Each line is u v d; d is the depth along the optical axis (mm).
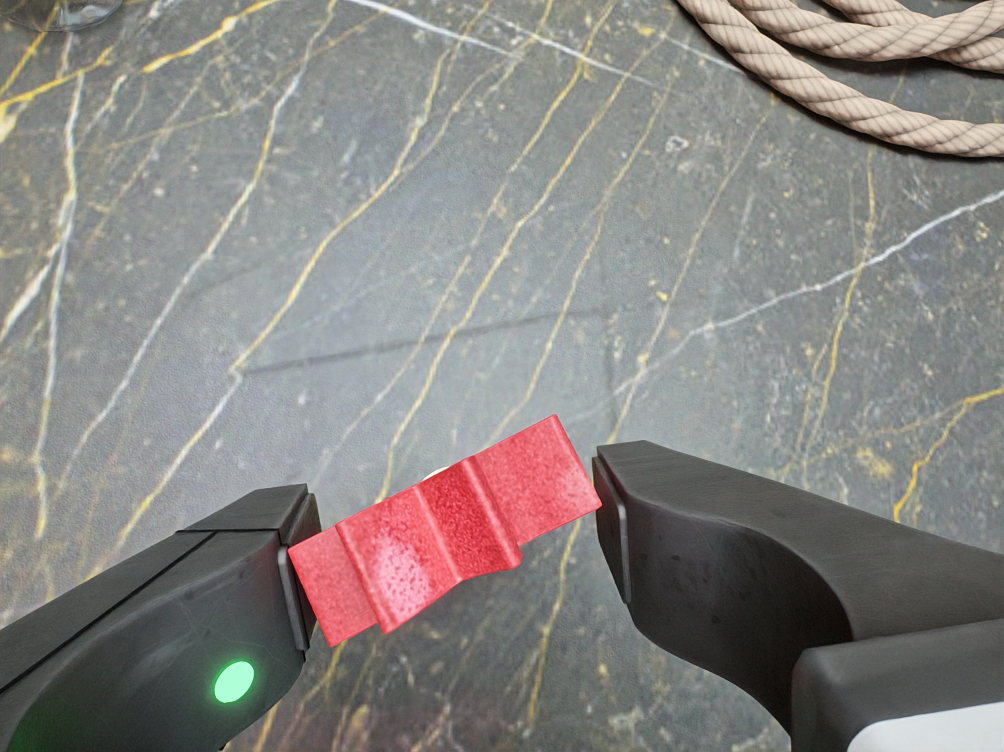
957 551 64
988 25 208
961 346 204
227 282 173
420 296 180
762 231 202
